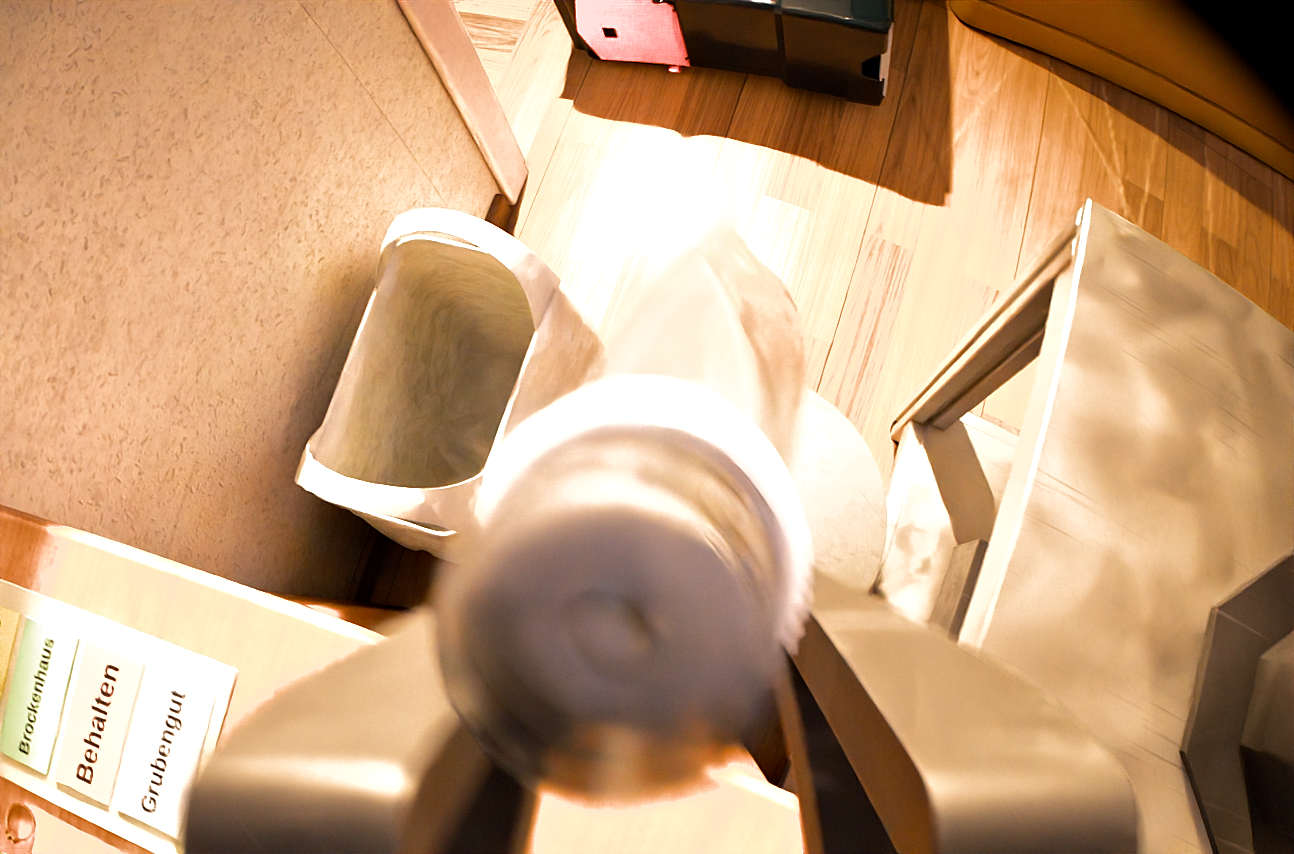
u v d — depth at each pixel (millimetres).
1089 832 65
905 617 102
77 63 374
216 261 606
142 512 671
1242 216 831
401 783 77
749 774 760
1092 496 427
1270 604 399
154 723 459
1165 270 386
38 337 476
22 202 404
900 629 99
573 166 1060
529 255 674
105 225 478
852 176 984
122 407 589
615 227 1066
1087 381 415
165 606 451
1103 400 415
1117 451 418
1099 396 415
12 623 469
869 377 1033
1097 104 860
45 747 475
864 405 1041
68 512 584
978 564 820
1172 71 722
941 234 972
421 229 656
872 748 85
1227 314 379
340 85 620
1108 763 69
